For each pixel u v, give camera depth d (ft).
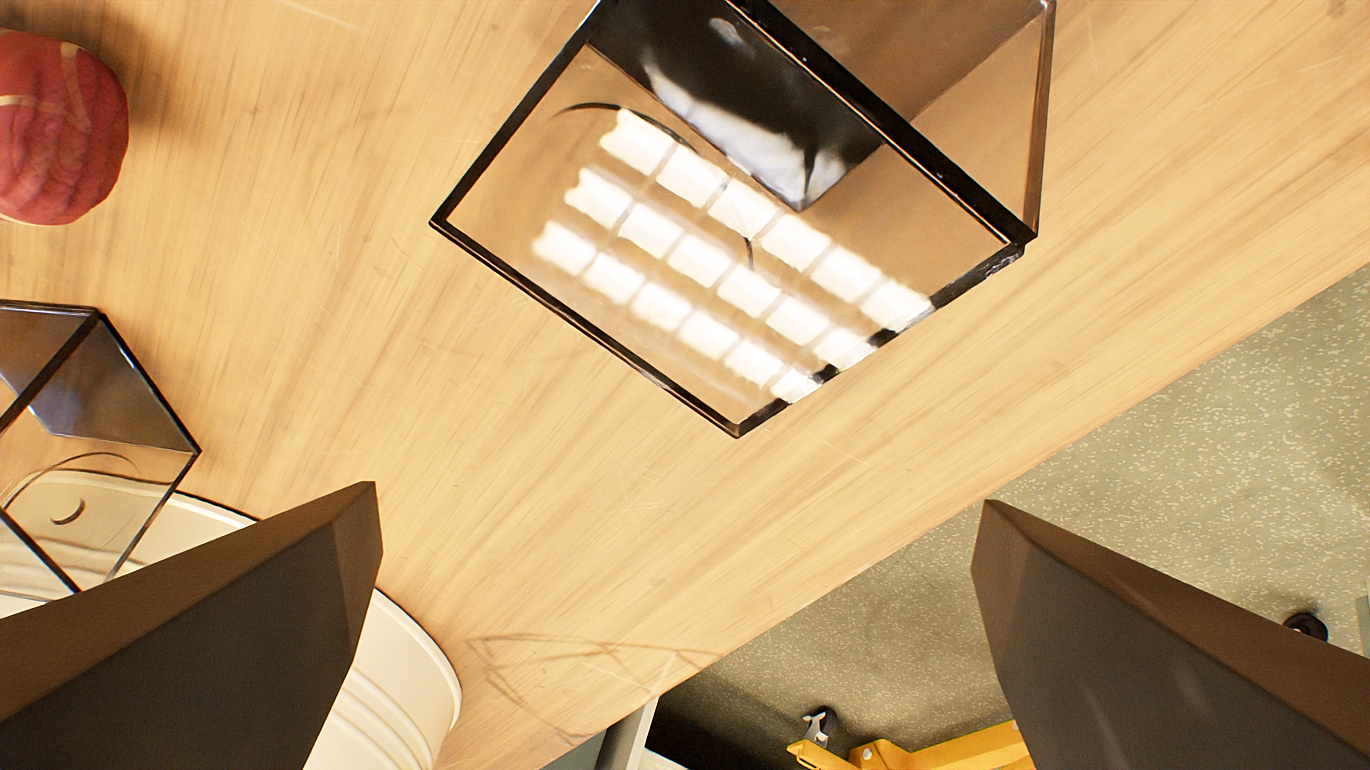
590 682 1.684
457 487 1.372
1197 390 4.644
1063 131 0.799
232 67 0.961
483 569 1.510
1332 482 4.828
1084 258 0.875
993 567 0.394
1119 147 0.797
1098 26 0.736
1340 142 0.751
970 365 0.993
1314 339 4.300
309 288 1.159
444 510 1.421
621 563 1.403
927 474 1.119
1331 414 4.551
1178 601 0.302
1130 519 5.351
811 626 6.856
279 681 0.328
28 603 1.459
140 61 0.984
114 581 0.291
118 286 1.245
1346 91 0.725
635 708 1.714
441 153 0.971
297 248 1.116
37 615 0.266
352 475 1.417
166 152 1.063
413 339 1.176
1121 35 0.736
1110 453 5.054
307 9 0.895
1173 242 0.843
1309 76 0.724
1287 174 0.778
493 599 1.567
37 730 0.223
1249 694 0.251
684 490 1.250
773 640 7.105
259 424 1.384
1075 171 0.820
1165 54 0.738
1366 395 4.433
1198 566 5.476
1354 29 0.695
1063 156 0.814
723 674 7.627
